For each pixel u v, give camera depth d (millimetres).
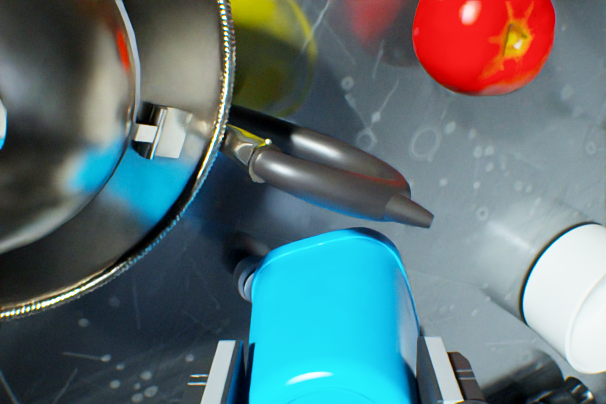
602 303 447
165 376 339
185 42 179
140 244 203
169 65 178
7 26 132
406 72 324
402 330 208
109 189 182
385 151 337
